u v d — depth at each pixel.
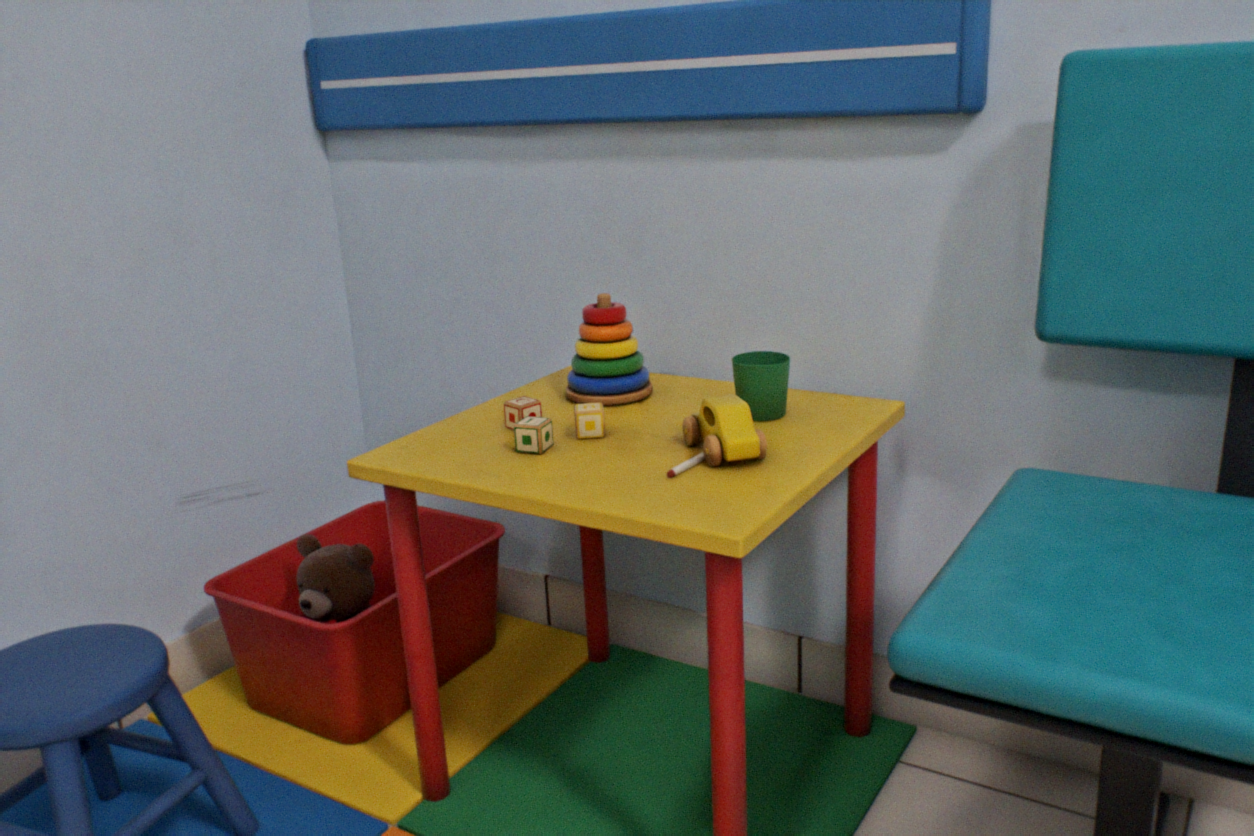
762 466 1.140
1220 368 1.167
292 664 1.481
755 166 1.387
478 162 1.623
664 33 1.365
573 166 1.535
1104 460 1.259
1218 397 1.176
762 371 1.261
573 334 1.620
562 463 1.181
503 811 1.339
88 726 1.111
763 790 1.352
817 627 1.537
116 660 1.207
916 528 1.411
